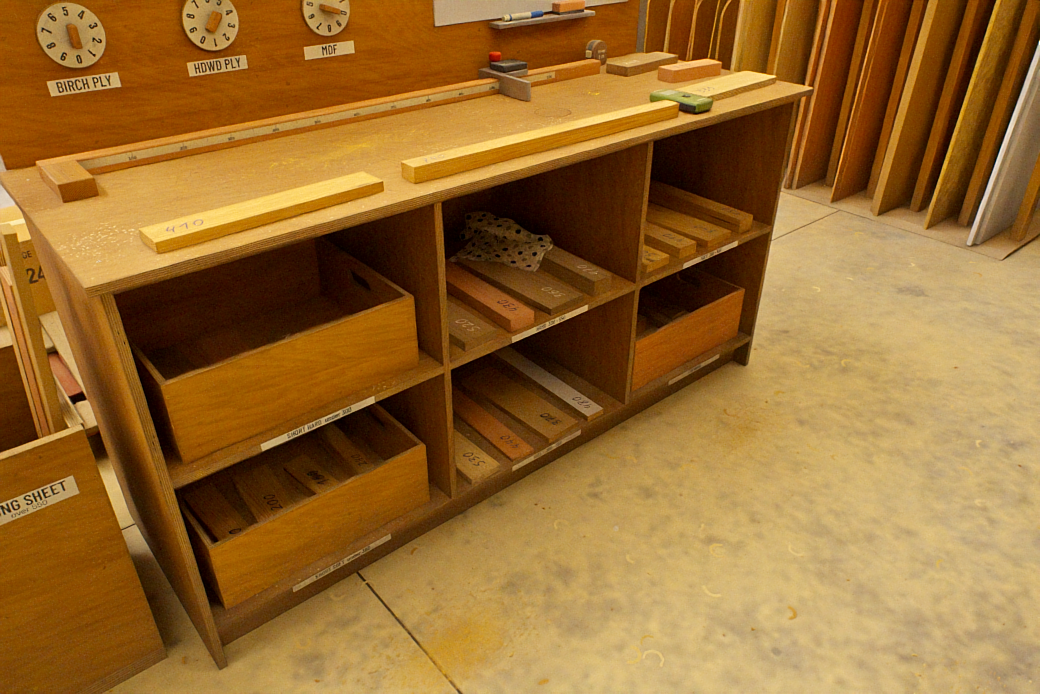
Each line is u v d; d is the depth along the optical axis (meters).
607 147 1.651
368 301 1.698
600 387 2.227
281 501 1.787
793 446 2.200
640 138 1.709
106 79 1.549
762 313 2.865
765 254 2.342
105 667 1.515
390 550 1.849
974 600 1.734
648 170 1.819
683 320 2.246
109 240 1.217
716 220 2.286
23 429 1.604
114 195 1.387
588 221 2.027
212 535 1.700
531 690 1.543
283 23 1.729
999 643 1.637
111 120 1.585
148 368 1.322
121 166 1.505
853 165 3.740
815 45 3.569
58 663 1.444
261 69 1.739
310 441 2.011
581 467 2.122
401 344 1.580
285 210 1.288
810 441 2.219
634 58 2.277
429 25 1.967
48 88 1.492
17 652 1.380
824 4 3.474
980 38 3.529
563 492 2.036
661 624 1.679
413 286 1.625
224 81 1.698
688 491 2.040
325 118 1.739
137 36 1.554
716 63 2.188
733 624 1.679
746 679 1.564
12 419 1.581
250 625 1.652
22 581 1.332
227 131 1.611
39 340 1.248
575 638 1.648
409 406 1.846
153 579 1.785
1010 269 3.183
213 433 1.378
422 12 1.939
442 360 1.637
